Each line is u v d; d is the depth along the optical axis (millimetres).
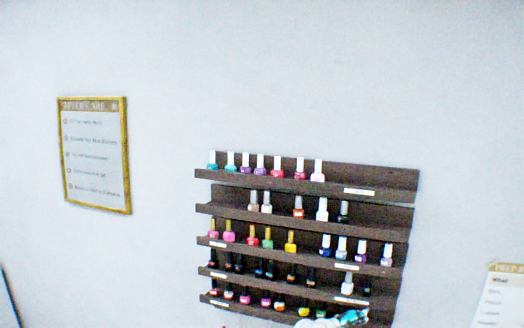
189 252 1349
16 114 1565
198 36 1162
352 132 1056
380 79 997
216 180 1126
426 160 996
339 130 1068
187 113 1233
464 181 968
